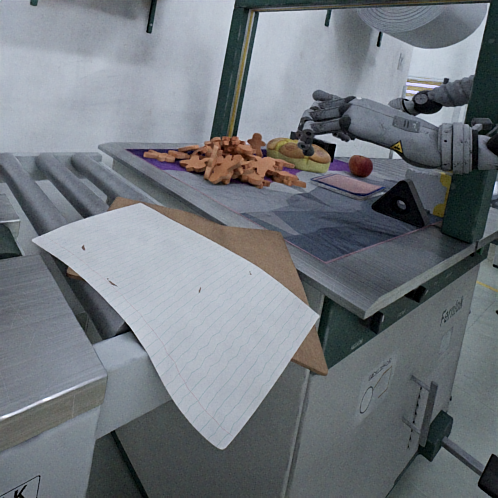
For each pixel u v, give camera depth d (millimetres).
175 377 303
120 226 503
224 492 571
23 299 335
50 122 1091
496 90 671
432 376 879
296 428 492
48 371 264
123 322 329
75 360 278
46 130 1087
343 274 480
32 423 238
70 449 260
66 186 662
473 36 3680
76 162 838
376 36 2240
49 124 1090
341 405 564
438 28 1675
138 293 364
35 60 1038
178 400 290
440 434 914
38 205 544
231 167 780
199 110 1447
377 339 616
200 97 1440
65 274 418
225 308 372
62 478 259
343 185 922
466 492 961
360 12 1828
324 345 482
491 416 1226
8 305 324
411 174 876
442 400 976
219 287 398
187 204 684
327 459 562
